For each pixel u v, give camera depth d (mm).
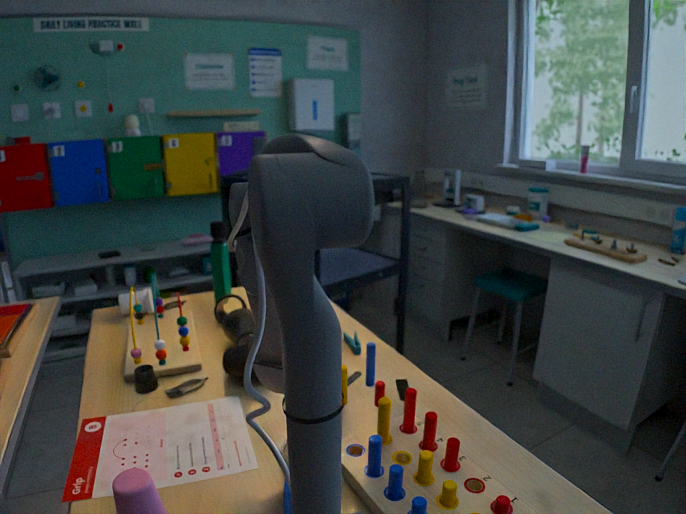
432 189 3278
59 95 2130
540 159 2370
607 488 1376
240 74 2529
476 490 572
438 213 2474
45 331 973
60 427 1776
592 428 1670
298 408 312
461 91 2831
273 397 834
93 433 706
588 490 1381
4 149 1923
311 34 2653
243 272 502
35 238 2243
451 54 2858
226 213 1976
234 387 867
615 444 1567
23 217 2190
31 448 1623
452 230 2375
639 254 1512
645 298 1332
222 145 2407
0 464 538
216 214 2676
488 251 2543
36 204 2051
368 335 1091
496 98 2564
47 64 2064
